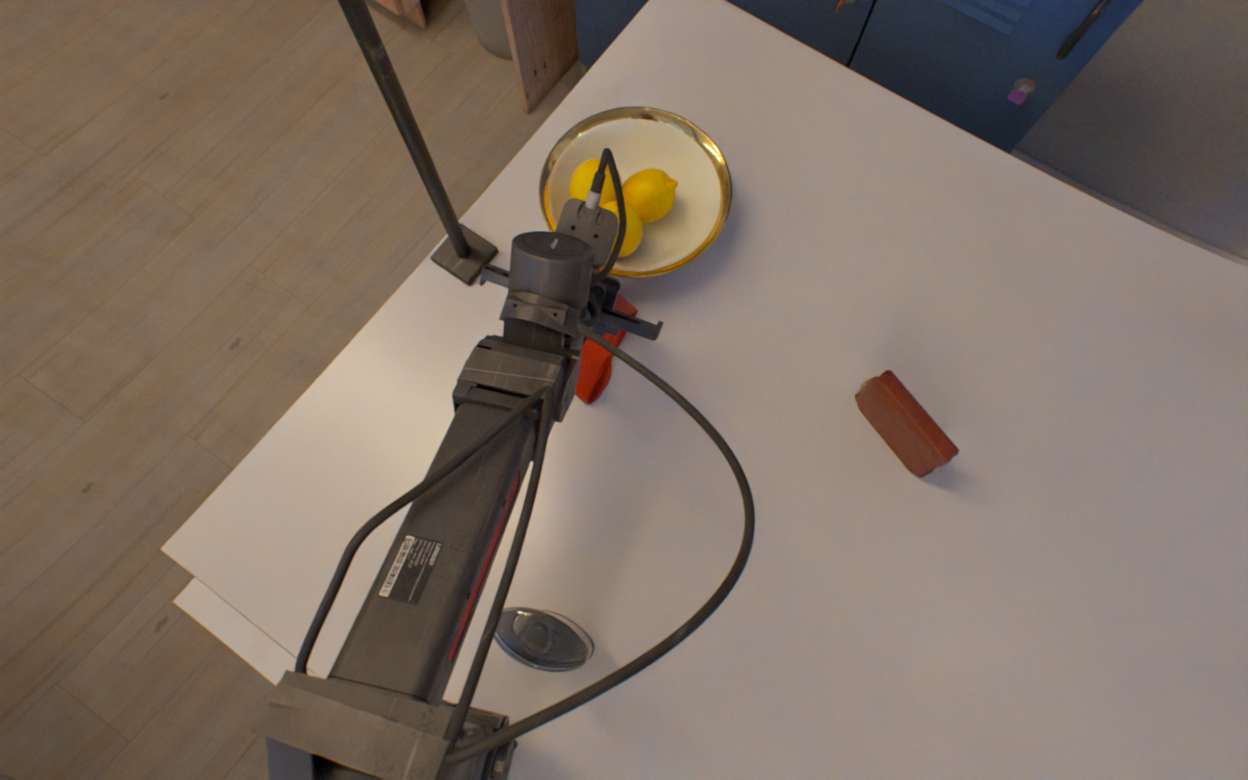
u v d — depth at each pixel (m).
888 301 0.910
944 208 0.949
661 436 0.857
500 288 0.916
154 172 1.842
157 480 1.611
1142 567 0.814
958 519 0.829
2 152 1.850
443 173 1.845
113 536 1.576
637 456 0.850
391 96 0.637
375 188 1.831
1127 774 0.756
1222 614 0.802
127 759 1.453
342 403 0.870
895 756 0.757
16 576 1.554
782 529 0.825
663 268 0.850
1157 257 0.927
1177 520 0.830
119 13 1.978
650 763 0.754
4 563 1.563
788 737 0.762
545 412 0.469
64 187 1.826
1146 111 1.518
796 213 0.948
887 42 1.182
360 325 1.720
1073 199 0.952
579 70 1.762
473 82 1.928
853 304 0.909
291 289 1.748
